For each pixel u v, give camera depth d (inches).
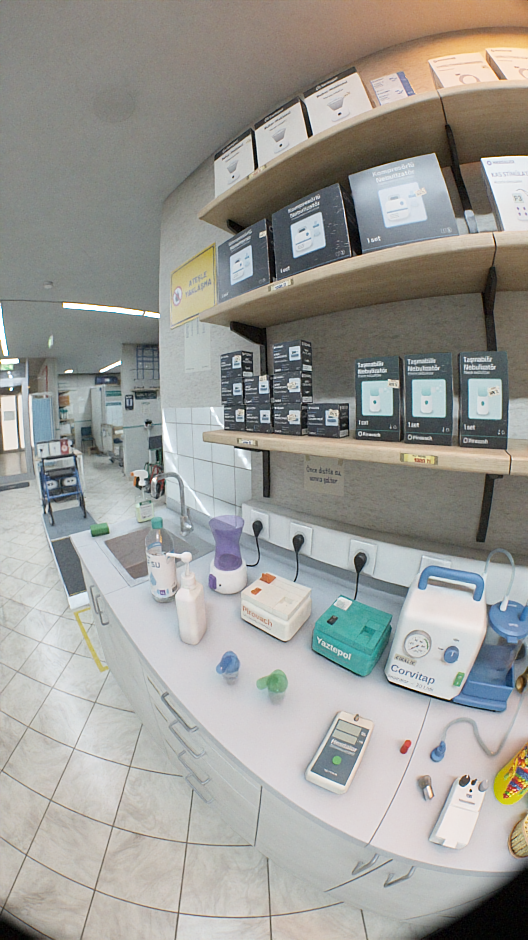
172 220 55.65
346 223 20.44
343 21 13.75
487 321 17.66
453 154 13.77
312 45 19.07
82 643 58.80
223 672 20.55
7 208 43.28
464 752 7.05
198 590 24.94
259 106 32.31
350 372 30.19
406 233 16.78
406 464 17.41
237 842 16.58
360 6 10.48
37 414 218.33
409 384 18.83
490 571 16.58
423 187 14.78
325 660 20.62
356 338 29.19
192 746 20.40
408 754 9.36
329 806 7.77
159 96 28.75
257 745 13.29
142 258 87.24
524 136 7.22
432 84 14.00
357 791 8.22
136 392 229.29
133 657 29.29
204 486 52.33
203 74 25.50
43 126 26.97
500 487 17.93
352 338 29.57
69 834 12.09
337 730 12.57
